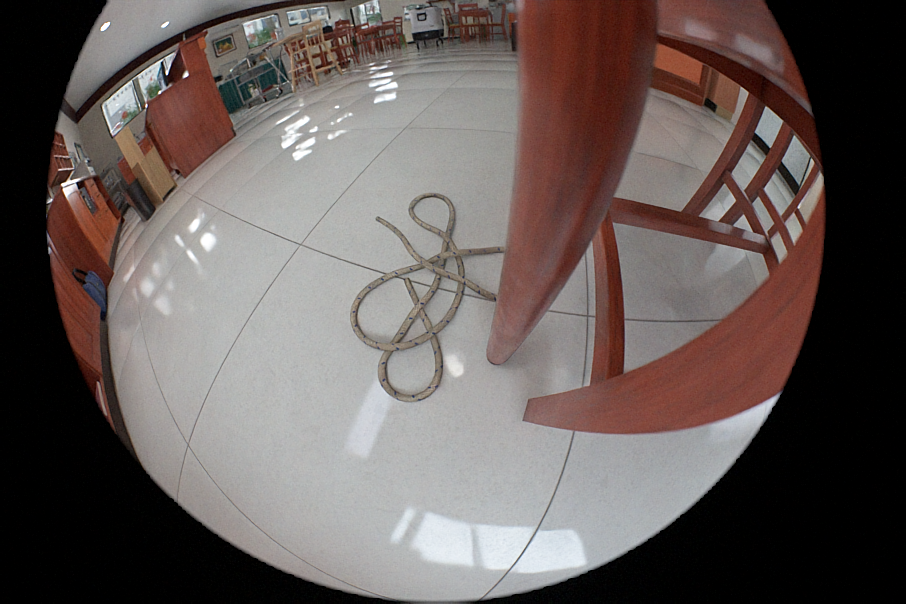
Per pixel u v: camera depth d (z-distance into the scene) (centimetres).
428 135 80.1
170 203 91.1
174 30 160.8
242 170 91.1
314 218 55.2
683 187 45.1
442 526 10.1
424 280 39.2
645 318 26.1
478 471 16.6
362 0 619.4
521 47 5.0
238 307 37.0
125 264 52.2
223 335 31.7
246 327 33.6
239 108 404.3
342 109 127.2
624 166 5.6
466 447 19.4
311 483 14.1
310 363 29.2
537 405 18.3
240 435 17.3
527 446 18.1
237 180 83.8
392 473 17.0
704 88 99.5
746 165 46.3
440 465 17.8
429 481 16.0
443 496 14.1
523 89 5.7
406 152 72.9
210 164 119.5
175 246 56.0
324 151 84.6
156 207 96.8
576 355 25.8
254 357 29.1
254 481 11.0
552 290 10.2
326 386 26.6
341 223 52.5
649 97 109.8
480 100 103.5
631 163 55.9
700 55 12.8
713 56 11.2
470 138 74.7
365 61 378.9
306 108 155.4
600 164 5.2
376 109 113.6
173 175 148.0
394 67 231.5
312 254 46.4
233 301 38.1
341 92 171.6
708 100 109.5
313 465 16.6
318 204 59.4
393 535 8.6
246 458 14.1
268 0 350.6
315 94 197.4
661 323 24.3
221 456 12.1
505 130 76.7
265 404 23.0
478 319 32.9
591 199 6.1
